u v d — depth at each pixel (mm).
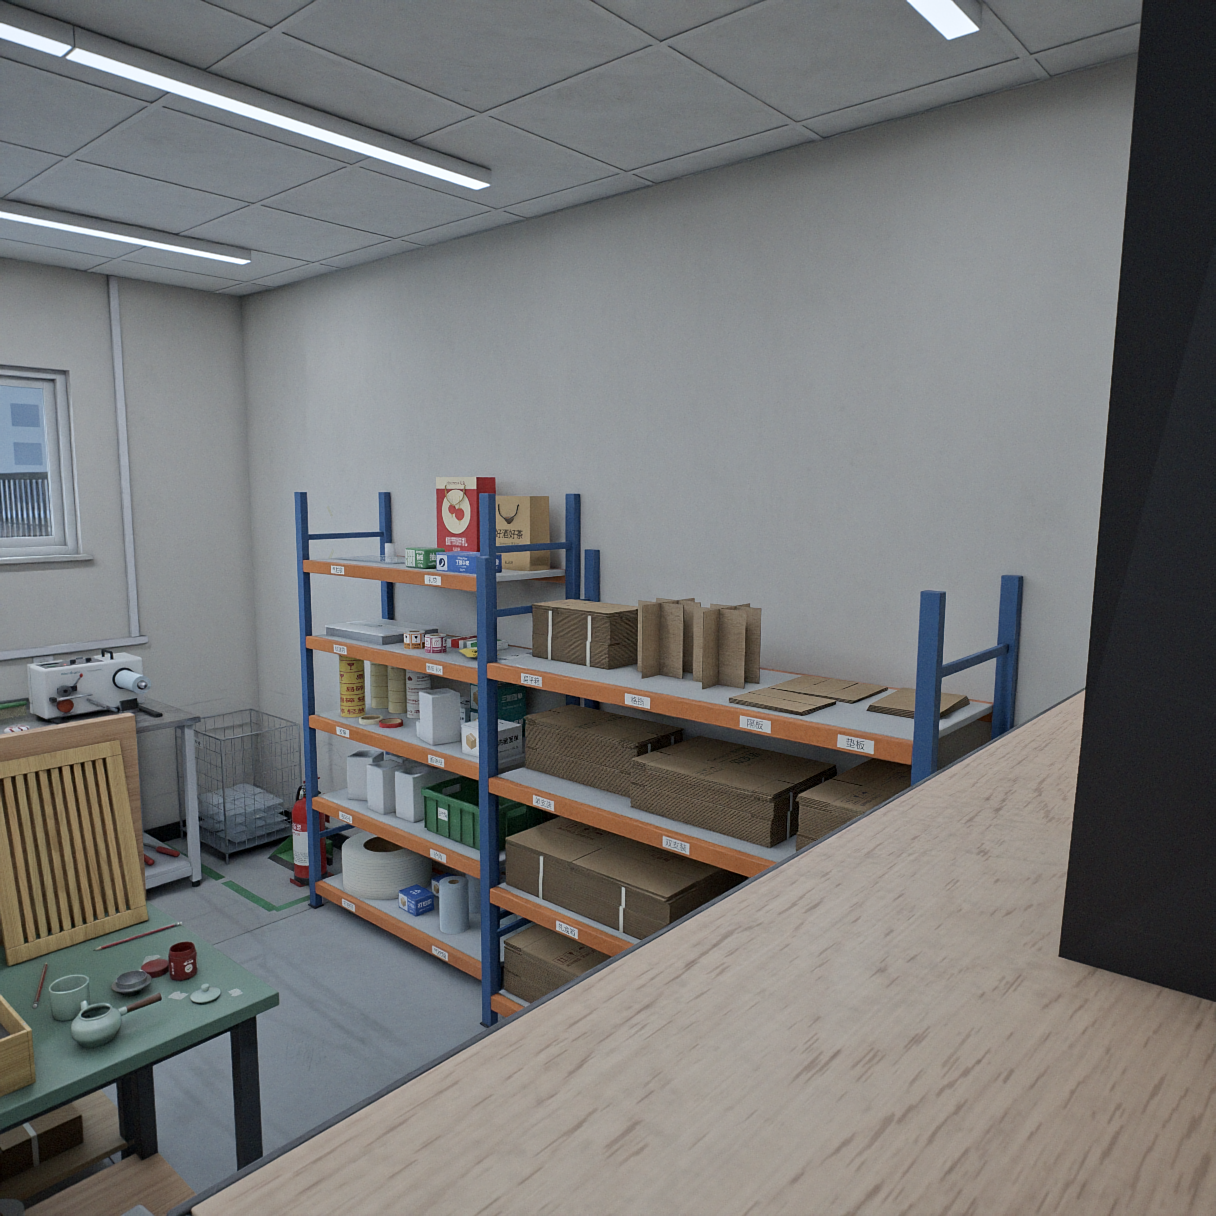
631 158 2783
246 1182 153
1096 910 222
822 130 2560
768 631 2896
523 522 3334
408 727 3724
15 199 3206
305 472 4573
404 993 3348
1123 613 213
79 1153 2313
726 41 2055
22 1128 2285
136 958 2006
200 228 3540
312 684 3915
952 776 372
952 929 242
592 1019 200
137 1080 2263
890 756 2080
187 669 4789
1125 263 205
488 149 2714
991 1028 198
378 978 3450
